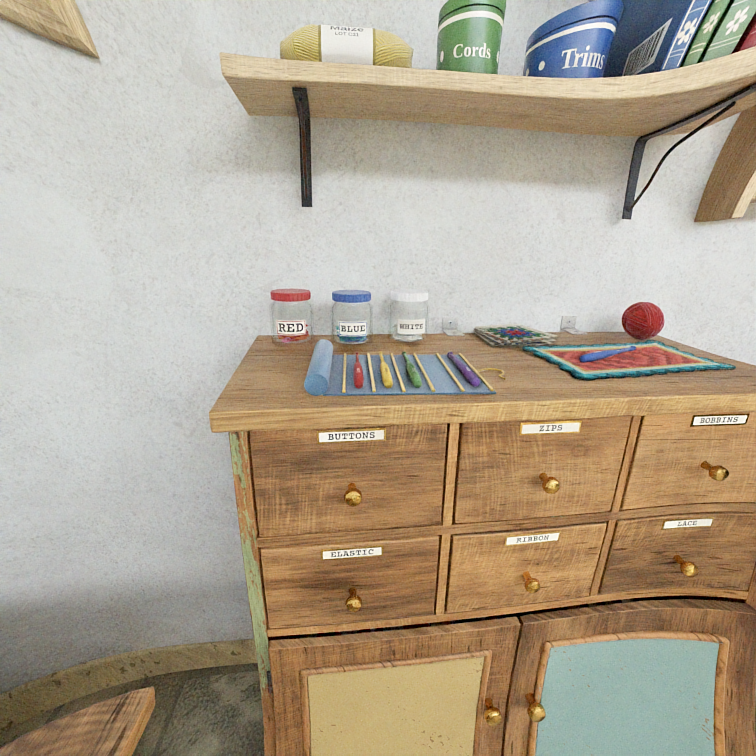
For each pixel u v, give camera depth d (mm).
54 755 453
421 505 552
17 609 946
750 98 666
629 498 593
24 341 769
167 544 943
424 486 543
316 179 744
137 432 851
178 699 996
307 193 717
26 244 720
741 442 586
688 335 937
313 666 600
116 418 837
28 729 1004
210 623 1031
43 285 742
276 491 519
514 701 682
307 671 596
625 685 692
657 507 609
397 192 768
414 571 585
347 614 596
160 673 1044
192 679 1034
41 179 694
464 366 580
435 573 591
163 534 934
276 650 582
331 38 552
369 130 729
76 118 675
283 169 732
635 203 782
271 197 745
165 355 810
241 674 1044
